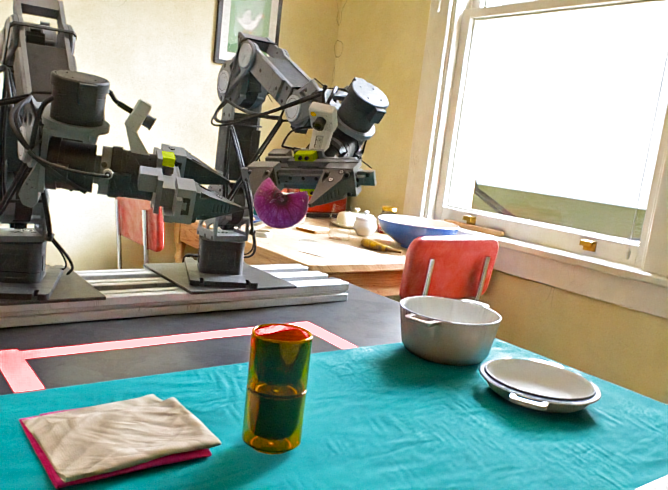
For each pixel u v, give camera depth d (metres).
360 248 2.136
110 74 2.455
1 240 1.005
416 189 2.581
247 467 0.648
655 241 1.814
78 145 0.733
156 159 0.759
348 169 0.840
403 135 2.664
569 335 2.056
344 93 0.992
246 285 1.222
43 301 0.986
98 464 0.598
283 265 1.480
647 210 1.894
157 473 0.619
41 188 0.722
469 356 1.011
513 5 2.268
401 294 1.788
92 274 1.200
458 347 1.002
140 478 0.607
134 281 1.192
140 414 0.720
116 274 1.223
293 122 1.008
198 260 1.291
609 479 0.708
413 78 2.613
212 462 0.651
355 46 2.911
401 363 1.014
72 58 0.871
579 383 0.950
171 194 0.722
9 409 0.716
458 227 2.239
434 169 2.534
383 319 1.264
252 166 0.899
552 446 0.774
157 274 1.253
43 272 1.076
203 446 0.653
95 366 0.868
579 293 2.008
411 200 2.605
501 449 0.752
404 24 2.651
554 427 0.832
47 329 0.993
